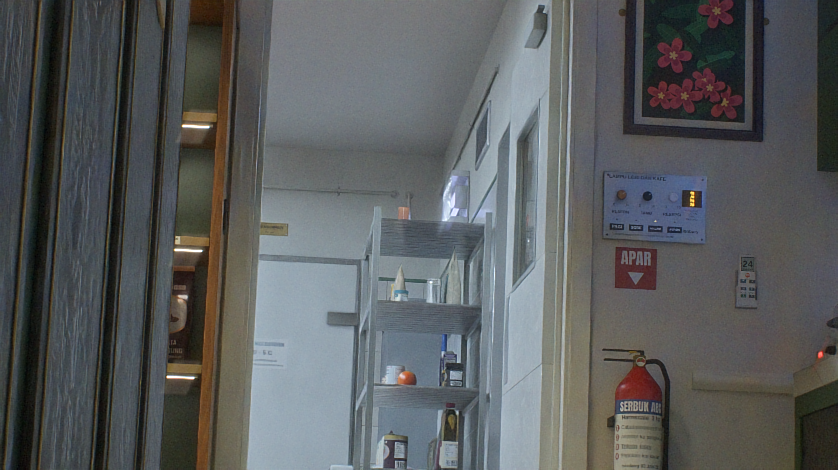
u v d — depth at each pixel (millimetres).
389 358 10162
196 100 5739
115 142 1460
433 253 8925
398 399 8559
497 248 8152
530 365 6047
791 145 5876
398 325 8770
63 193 1125
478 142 9115
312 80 9597
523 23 7637
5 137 876
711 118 5865
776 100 5898
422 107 10018
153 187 1912
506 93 8091
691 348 5739
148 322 2001
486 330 8139
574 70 5862
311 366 10669
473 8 8377
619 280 5756
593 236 5778
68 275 1177
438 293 8344
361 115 10224
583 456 5639
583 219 5768
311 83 9652
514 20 7945
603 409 5687
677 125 5853
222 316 5636
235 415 5588
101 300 1413
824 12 5880
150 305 2005
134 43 1592
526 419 6069
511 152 6793
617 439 5571
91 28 1235
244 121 5744
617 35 5896
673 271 5777
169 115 2140
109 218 1426
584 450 5643
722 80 5889
